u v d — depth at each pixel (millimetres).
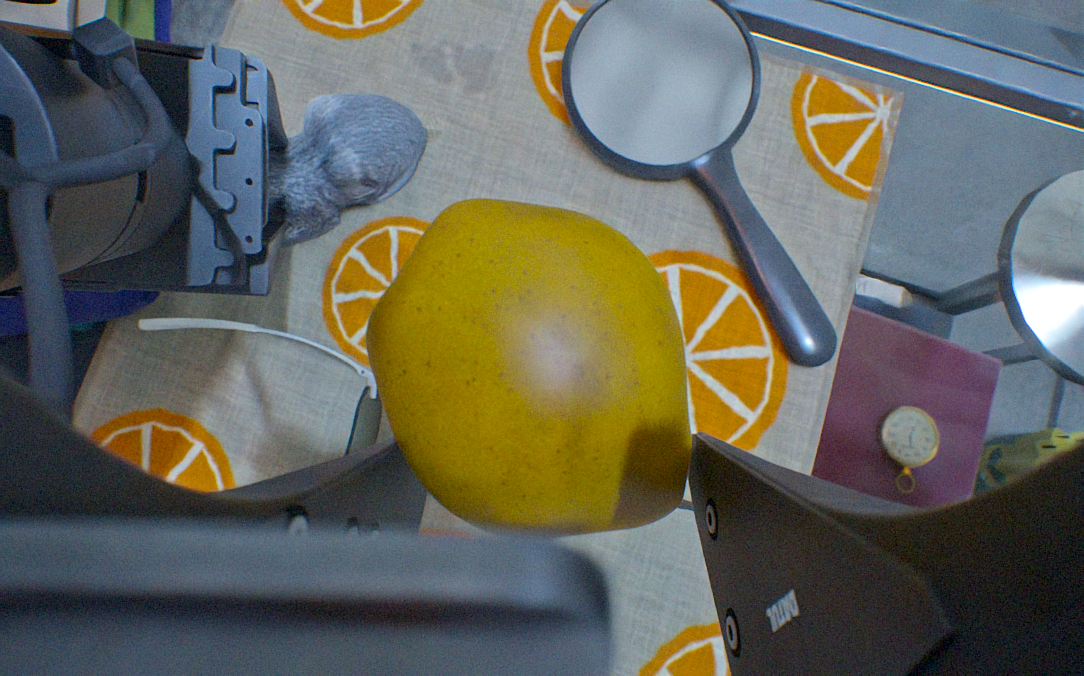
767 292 321
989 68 356
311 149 306
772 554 95
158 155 124
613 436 104
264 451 328
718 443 128
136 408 334
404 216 345
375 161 309
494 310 101
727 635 118
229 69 214
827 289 331
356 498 100
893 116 345
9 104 113
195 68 206
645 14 346
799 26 365
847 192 339
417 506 138
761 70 351
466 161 349
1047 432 678
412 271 106
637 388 105
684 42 343
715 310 332
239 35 366
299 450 328
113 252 172
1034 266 320
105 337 341
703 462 134
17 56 114
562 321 101
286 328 338
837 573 75
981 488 795
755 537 103
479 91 355
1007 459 715
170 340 339
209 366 336
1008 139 1348
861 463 505
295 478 93
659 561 313
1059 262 317
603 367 102
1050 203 325
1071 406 1259
